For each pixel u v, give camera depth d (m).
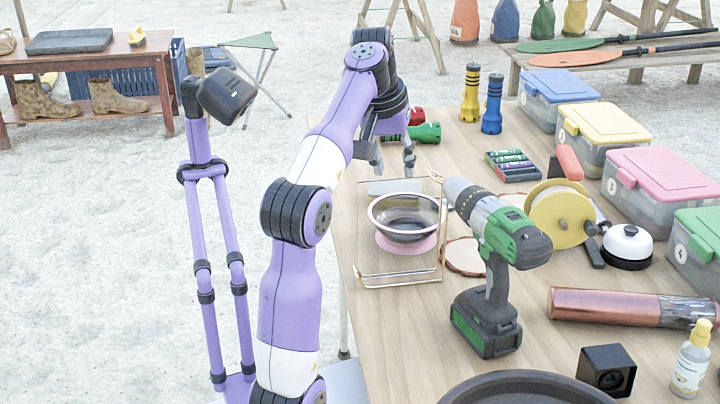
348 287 1.099
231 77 0.965
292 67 4.330
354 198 1.354
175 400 1.872
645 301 0.981
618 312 0.981
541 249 0.817
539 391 0.800
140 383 1.931
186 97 0.974
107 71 3.645
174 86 3.570
